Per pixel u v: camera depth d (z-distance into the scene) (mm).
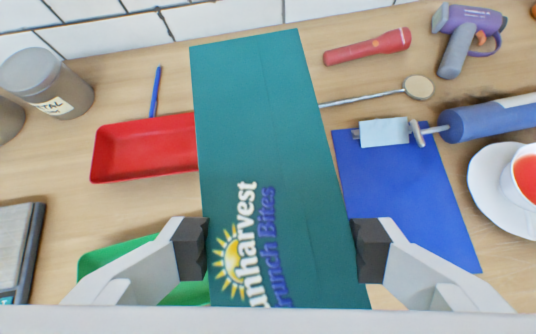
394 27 521
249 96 112
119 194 425
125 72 520
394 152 420
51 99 432
